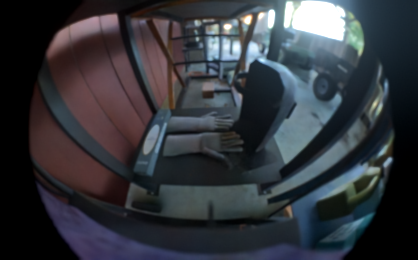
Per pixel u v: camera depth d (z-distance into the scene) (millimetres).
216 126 498
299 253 50
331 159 583
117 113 488
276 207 457
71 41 115
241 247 112
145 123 771
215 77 1427
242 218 343
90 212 120
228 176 375
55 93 81
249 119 556
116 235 94
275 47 346
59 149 160
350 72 569
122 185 480
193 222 358
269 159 409
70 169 198
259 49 2775
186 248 113
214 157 427
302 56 1637
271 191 512
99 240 51
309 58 1674
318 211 250
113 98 450
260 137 483
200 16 875
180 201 507
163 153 427
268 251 84
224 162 412
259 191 520
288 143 714
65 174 169
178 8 446
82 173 253
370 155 232
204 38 1225
